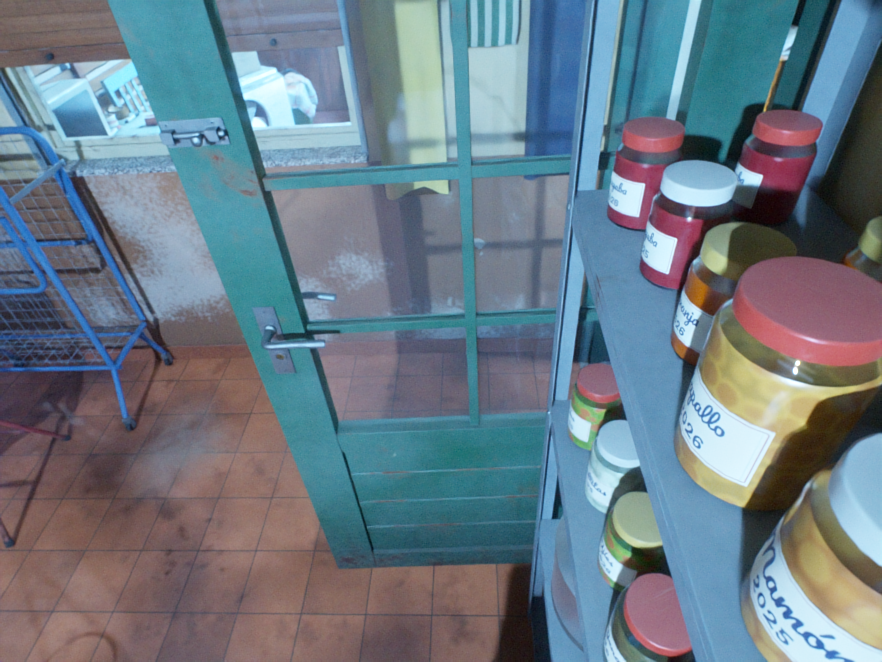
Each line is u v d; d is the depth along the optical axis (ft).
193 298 7.677
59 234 6.647
